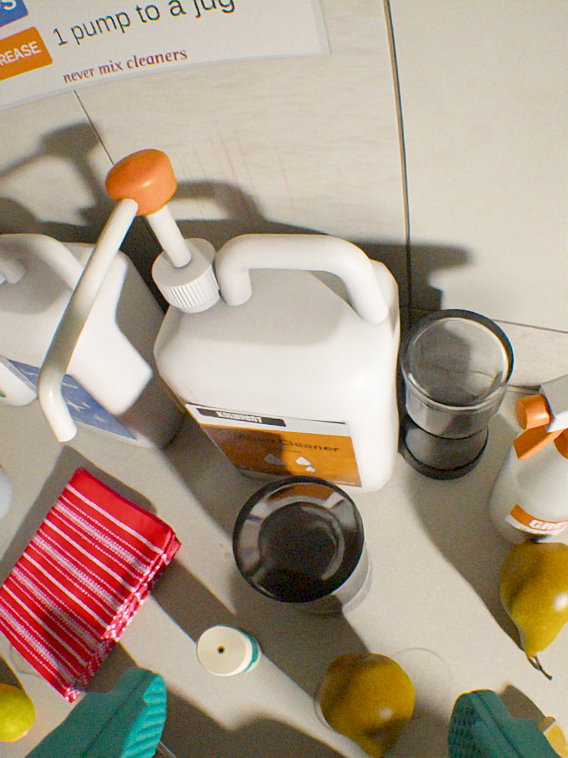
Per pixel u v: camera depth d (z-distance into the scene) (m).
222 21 0.258
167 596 0.480
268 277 0.354
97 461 0.581
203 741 0.394
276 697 0.408
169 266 0.335
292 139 0.334
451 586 0.428
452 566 0.437
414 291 0.439
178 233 0.310
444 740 0.353
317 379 0.319
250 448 0.437
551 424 0.252
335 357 0.316
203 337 0.339
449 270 0.401
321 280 0.342
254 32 0.261
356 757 0.362
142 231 0.481
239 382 0.338
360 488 0.475
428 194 0.340
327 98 0.295
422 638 0.409
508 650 0.383
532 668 0.367
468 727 0.115
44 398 0.220
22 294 0.415
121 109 0.345
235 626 0.452
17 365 0.466
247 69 0.290
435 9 0.216
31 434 0.625
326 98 0.295
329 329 0.320
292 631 0.439
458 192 0.329
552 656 0.368
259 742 0.386
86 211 0.475
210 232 0.453
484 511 0.457
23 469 0.599
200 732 0.400
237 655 0.391
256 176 0.376
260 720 0.398
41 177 0.443
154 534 0.497
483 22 0.213
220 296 0.355
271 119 0.323
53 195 0.465
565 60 0.211
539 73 0.226
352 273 0.292
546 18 0.194
